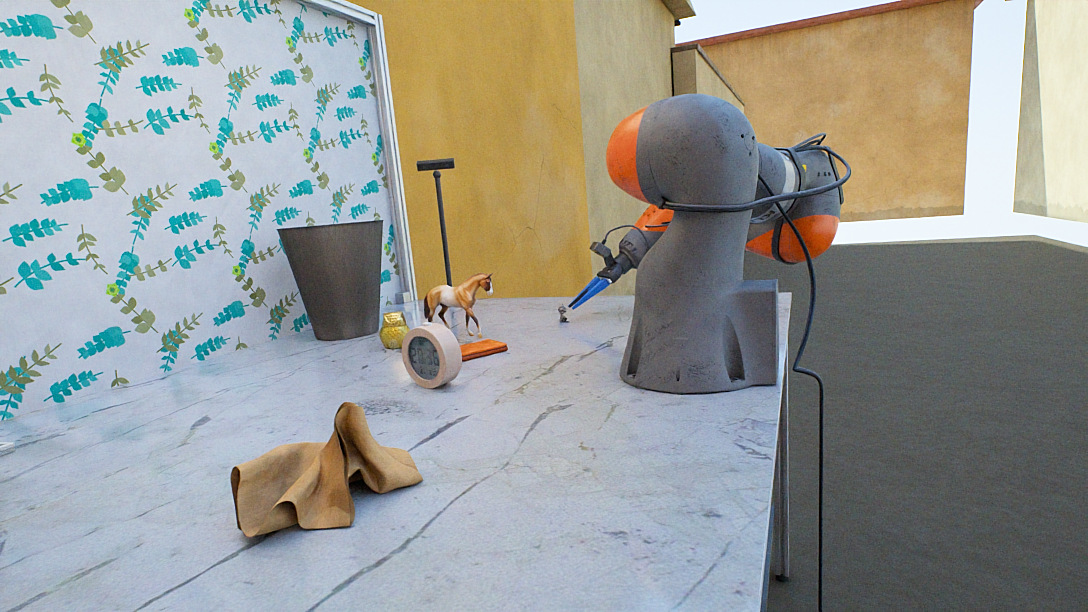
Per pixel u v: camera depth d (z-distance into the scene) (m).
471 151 2.675
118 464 0.811
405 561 0.523
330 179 1.821
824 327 4.841
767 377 0.894
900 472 2.381
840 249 10.120
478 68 2.731
